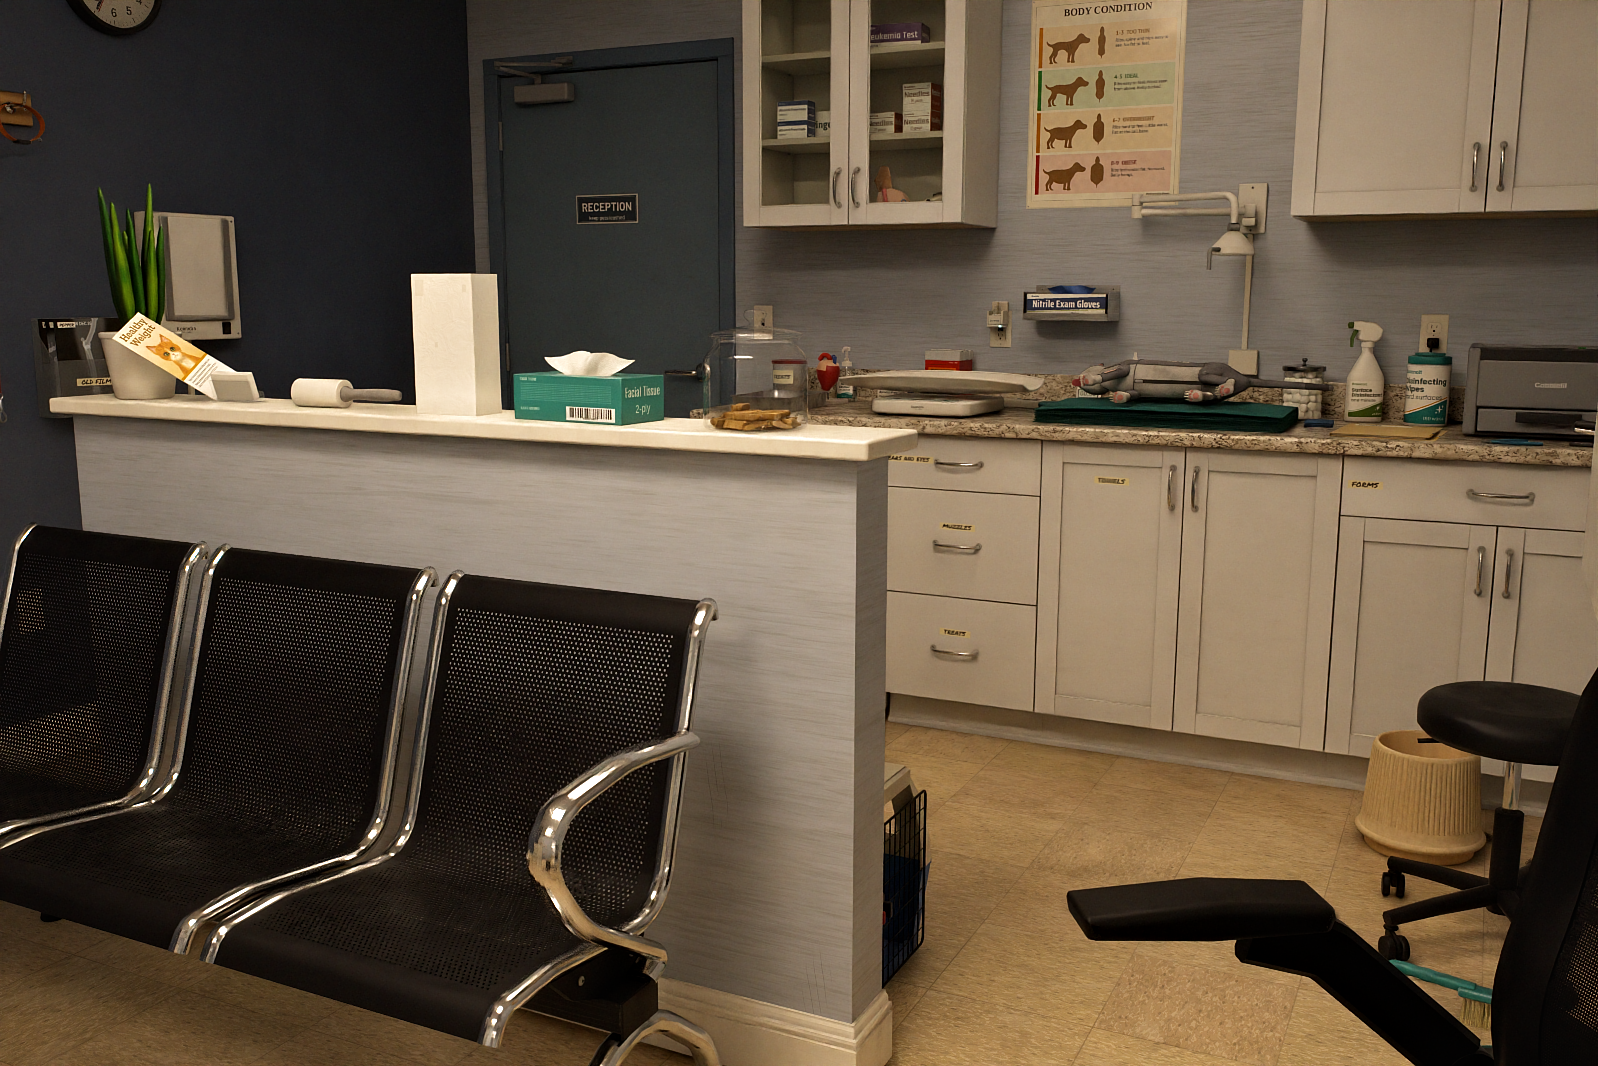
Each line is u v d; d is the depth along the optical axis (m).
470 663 2.169
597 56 4.818
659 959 1.899
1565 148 3.331
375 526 2.467
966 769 3.724
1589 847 1.279
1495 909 2.696
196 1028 2.402
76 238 3.731
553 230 5.024
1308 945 1.380
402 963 1.758
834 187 4.125
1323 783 3.611
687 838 2.270
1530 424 3.350
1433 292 3.792
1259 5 3.876
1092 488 3.687
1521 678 3.298
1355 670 3.462
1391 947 2.632
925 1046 2.353
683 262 4.807
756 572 2.137
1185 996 2.523
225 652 2.391
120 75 3.812
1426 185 3.475
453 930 1.848
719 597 2.173
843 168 4.146
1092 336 4.221
